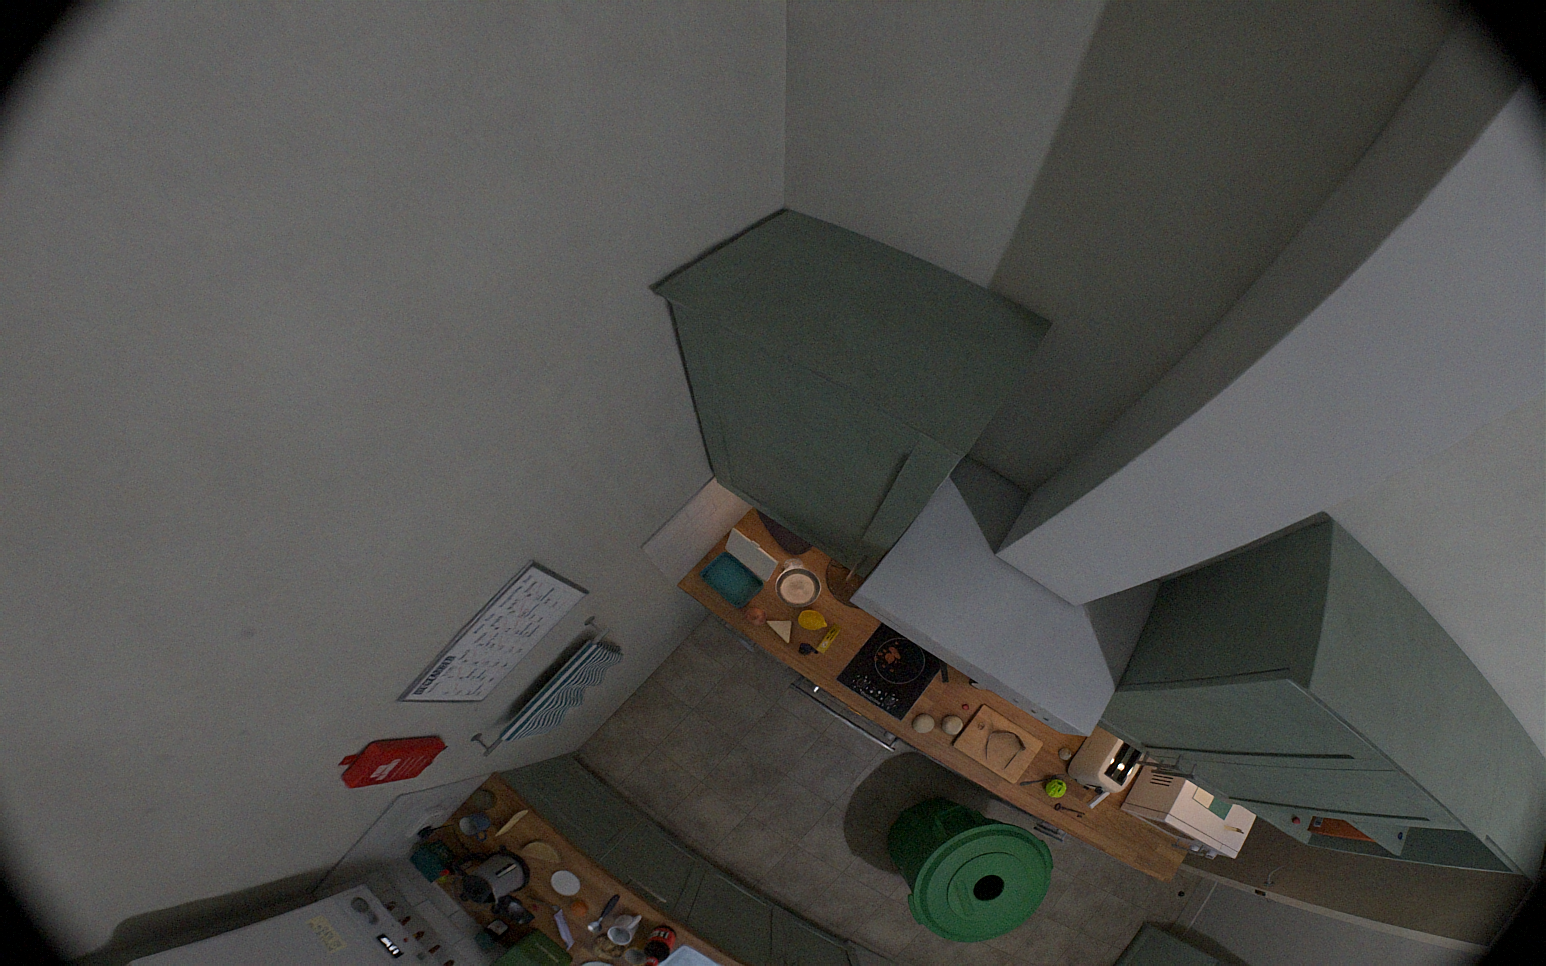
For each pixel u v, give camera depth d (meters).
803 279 0.663
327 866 0.742
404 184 0.305
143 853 0.248
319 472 0.406
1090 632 0.853
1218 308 0.441
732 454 1.108
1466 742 0.258
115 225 0.124
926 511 0.988
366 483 0.472
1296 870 0.895
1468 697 0.293
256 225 0.221
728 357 0.752
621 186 0.503
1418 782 0.259
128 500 0.218
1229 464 0.414
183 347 0.219
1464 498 0.278
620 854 1.436
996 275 0.646
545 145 0.386
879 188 0.639
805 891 1.835
